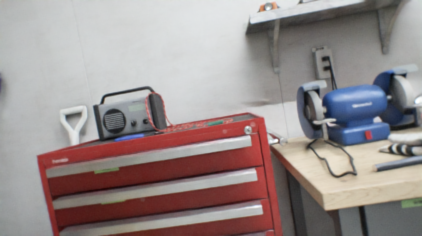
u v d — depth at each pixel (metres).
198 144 0.704
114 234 0.758
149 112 0.996
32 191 1.322
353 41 1.159
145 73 1.238
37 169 1.312
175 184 0.698
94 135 1.277
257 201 0.717
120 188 0.747
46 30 1.259
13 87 1.291
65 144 1.292
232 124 0.711
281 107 1.202
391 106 0.853
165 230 0.746
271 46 1.180
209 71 1.215
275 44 1.113
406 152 0.617
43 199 1.321
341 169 0.617
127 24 1.228
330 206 0.502
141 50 1.231
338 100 0.834
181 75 1.226
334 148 0.834
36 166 1.311
